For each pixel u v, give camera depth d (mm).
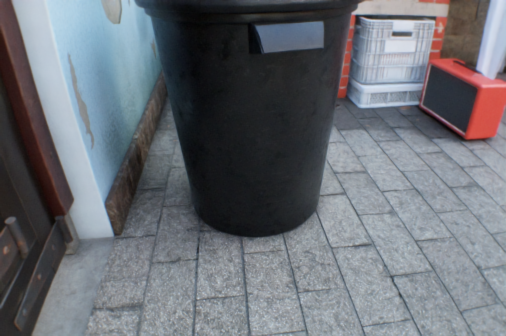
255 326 766
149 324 773
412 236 997
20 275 685
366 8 1671
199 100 774
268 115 765
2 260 620
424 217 1065
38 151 769
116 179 1050
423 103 1727
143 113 1469
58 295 838
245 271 896
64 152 852
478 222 1037
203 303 818
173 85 813
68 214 936
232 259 932
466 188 1188
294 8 619
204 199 980
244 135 793
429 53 1836
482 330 728
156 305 815
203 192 963
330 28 716
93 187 915
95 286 865
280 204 934
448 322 754
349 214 1082
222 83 726
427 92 1684
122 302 822
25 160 747
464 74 1436
